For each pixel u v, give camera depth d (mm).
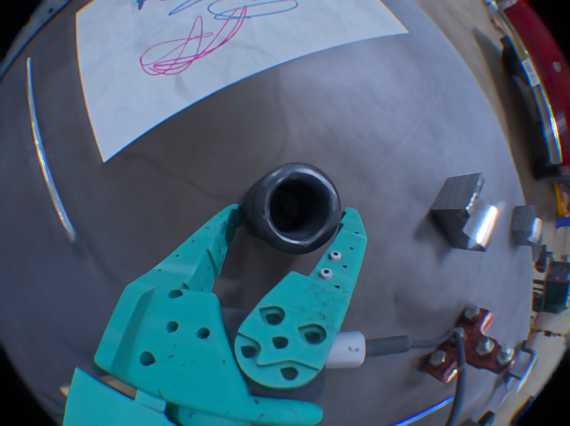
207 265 90
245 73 141
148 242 126
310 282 61
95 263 116
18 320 83
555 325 1897
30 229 100
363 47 164
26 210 99
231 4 140
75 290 110
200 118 135
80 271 113
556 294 848
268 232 92
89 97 115
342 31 160
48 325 98
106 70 118
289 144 147
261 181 93
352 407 152
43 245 104
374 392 157
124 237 123
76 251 113
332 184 99
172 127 131
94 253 117
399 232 163
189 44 133
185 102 132
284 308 51
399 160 165
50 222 107
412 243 166
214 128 137
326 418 147
